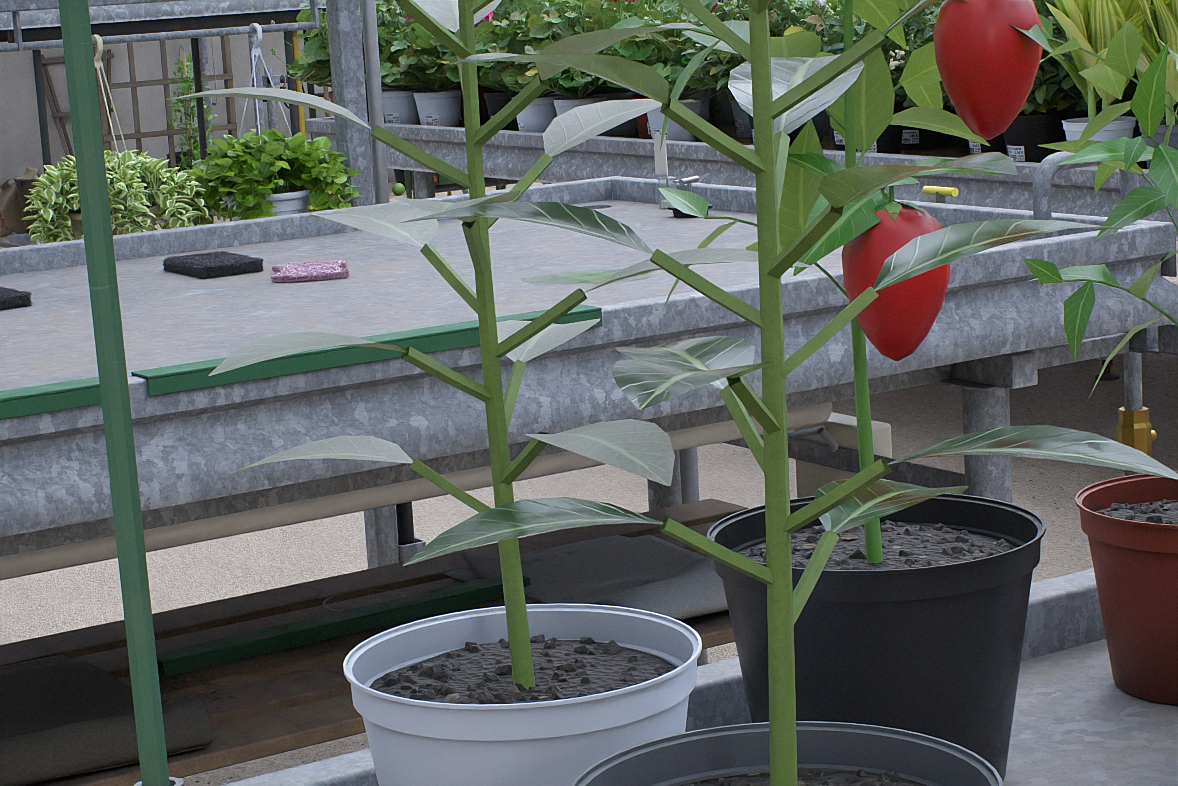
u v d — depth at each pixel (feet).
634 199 12.909
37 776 8.172
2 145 36.957
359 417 8.050
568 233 11.684
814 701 3.809
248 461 7.797
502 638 3.666
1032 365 9.747
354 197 12.869
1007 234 2.913
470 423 8.225
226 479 7.763
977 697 3.816
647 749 3.043
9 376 8.488
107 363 3.277
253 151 12.662
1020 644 3.897
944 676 3.773
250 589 15.008
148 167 12.259
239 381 7.761
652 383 2.495
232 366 3.192
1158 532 4.207
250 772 11.647
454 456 8.756
